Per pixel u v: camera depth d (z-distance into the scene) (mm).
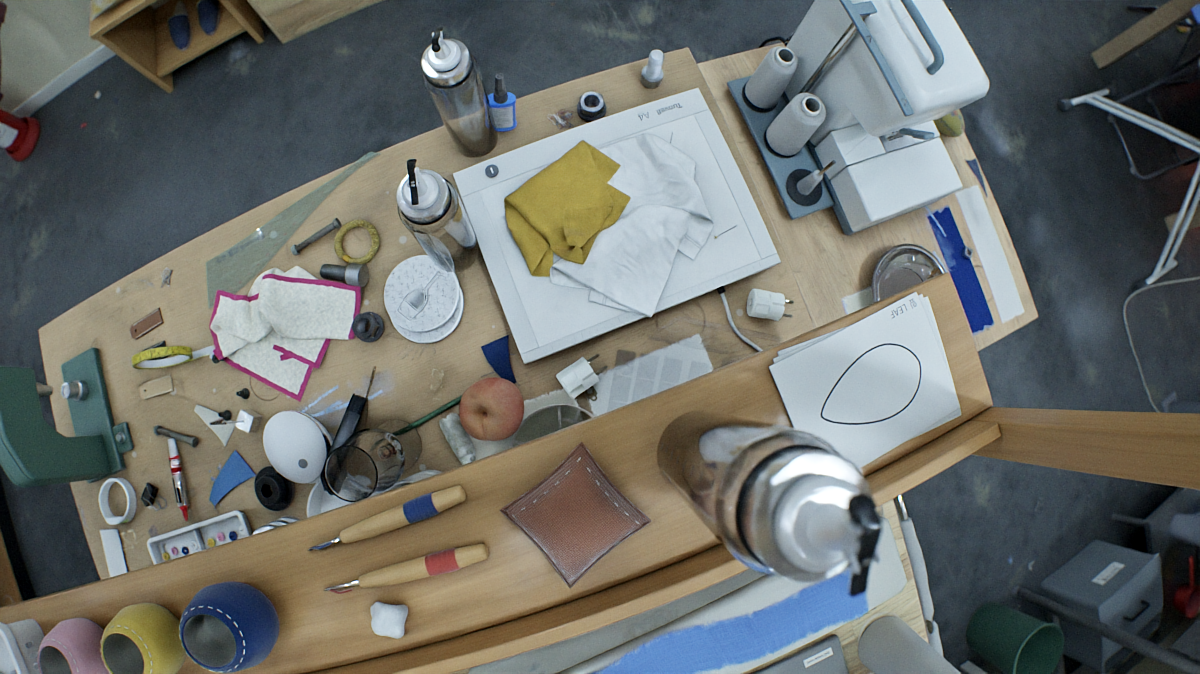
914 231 771
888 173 685
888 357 389
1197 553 1223
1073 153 1564
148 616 337
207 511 672
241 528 664
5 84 1381
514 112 685
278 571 377
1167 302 1511
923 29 485
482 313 698
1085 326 1501
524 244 669
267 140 1557
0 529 1363
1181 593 1187
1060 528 1435
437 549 380
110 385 688
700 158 694
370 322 669
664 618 581
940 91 507
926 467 351
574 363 674
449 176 716
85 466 610
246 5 1489
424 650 366
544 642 340
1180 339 1496
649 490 384
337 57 1583
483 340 695
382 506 383
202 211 1536
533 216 666
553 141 695
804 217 772
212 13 1465
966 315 758
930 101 509
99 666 333
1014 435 338
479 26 1590
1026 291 763
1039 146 1564
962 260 767
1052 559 1425
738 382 391
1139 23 1321
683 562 377
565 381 657
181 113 1571
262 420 685
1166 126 1287
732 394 391
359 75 1575
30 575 1412
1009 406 1477
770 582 487
